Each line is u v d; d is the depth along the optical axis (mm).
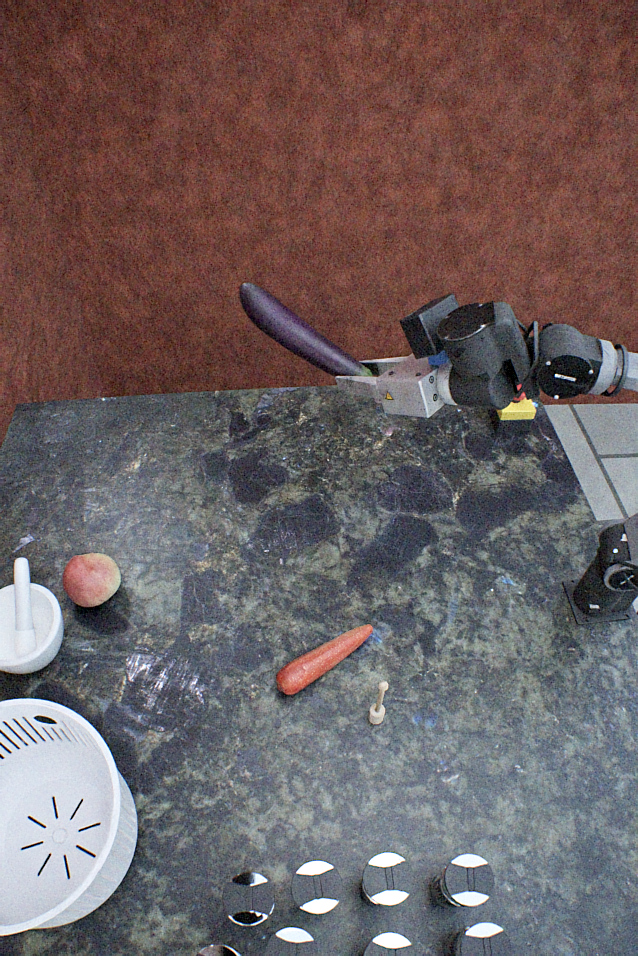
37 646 819
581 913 609
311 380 2169
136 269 1784
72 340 1785
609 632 854
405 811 695
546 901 620
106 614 870
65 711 603
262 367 2109
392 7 1287
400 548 956
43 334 1546
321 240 1763
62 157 1500
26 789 684
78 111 1414
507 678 810
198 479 1047
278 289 1881
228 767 729
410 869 555
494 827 679
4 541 953
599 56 1378
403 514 1001
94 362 2014
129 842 594
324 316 1969
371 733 761
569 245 1809
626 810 685
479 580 917
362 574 924
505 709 781
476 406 633
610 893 622
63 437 1114
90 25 1263
